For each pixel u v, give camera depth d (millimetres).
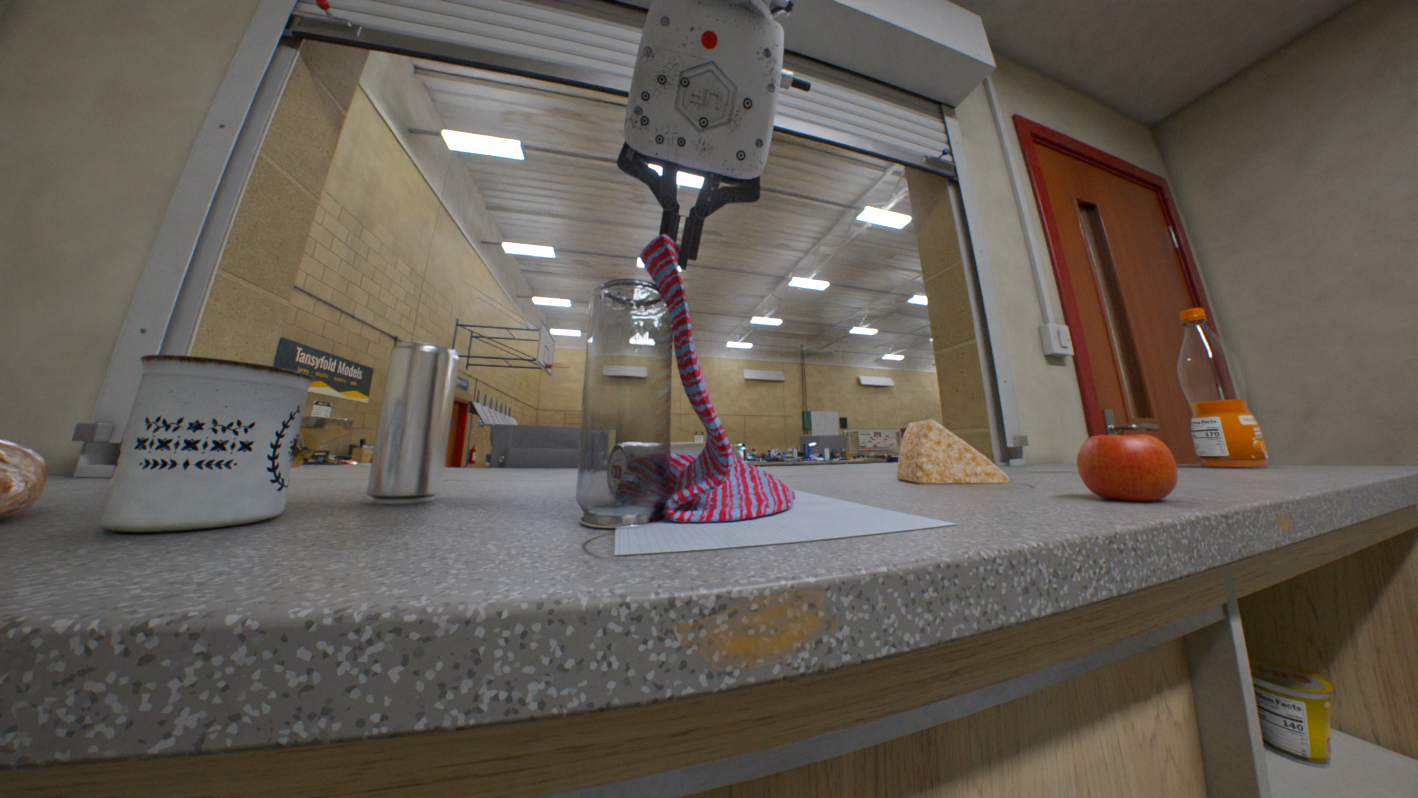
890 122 925
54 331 422
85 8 503
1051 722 219
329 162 683
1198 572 202
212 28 552
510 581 129
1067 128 1242
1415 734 387
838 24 798
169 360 176
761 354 20279
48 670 77
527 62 674
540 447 1025
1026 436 784
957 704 175
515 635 108
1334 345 1018
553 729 128
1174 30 1100
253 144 536
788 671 127
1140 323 1117
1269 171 1155
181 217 464
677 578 136
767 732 147
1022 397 873
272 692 89
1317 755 396
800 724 151
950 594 151
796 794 171
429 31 635
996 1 1067
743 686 122
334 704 92
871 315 17456
